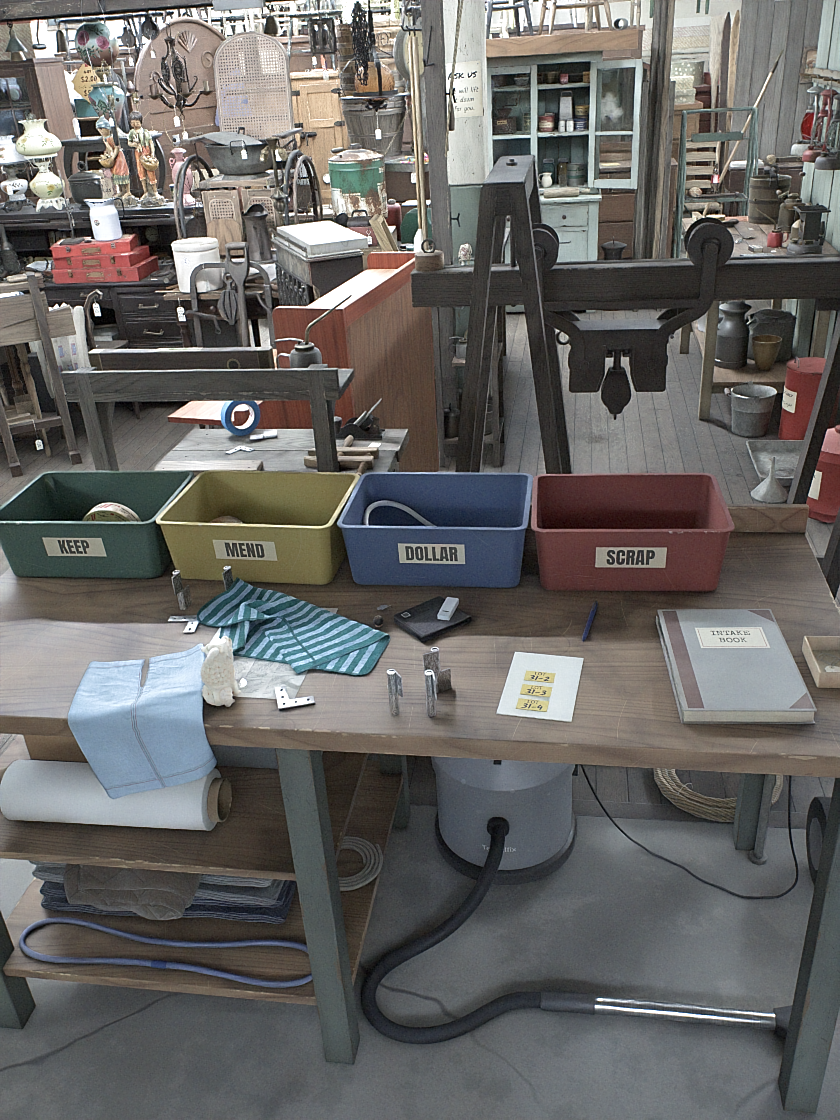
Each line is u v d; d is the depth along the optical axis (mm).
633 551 1811
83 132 8705
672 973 2104
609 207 8086
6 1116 1906
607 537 1801
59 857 1806
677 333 6470
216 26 10143
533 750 1492
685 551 1799
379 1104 1883
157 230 5681
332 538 1923
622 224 8135
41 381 5684
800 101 8052
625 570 1837
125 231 5702
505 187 2095
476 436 2858
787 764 1433
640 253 6965
